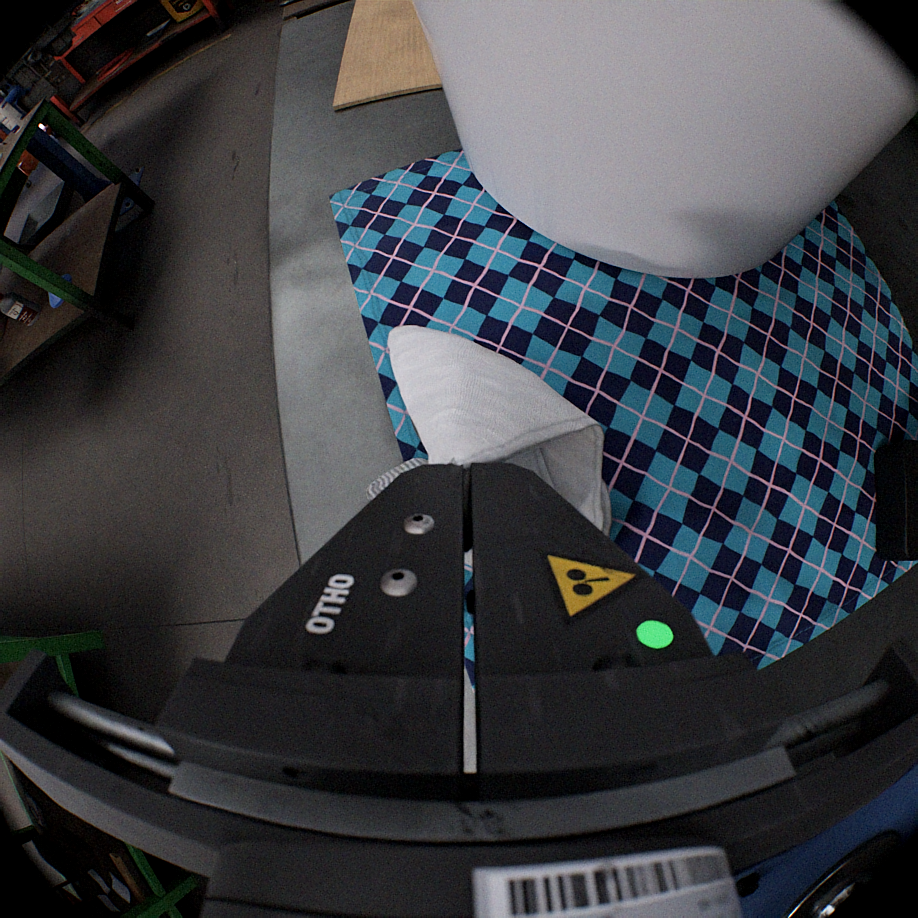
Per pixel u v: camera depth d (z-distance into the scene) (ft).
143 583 3.864
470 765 0.579
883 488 0.515
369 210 0.757
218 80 5.351
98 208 4.129
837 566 0.539
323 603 0.226
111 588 3.923
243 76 5.216
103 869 2.636
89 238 4.024
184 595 3.770
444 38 0.381
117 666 3.769
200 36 6.176
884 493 0.511
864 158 0.291
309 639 0.201
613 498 0.616
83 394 4.435
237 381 4.042
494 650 0.195
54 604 4.045
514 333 0.676
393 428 0.680
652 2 0.196
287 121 0.857
